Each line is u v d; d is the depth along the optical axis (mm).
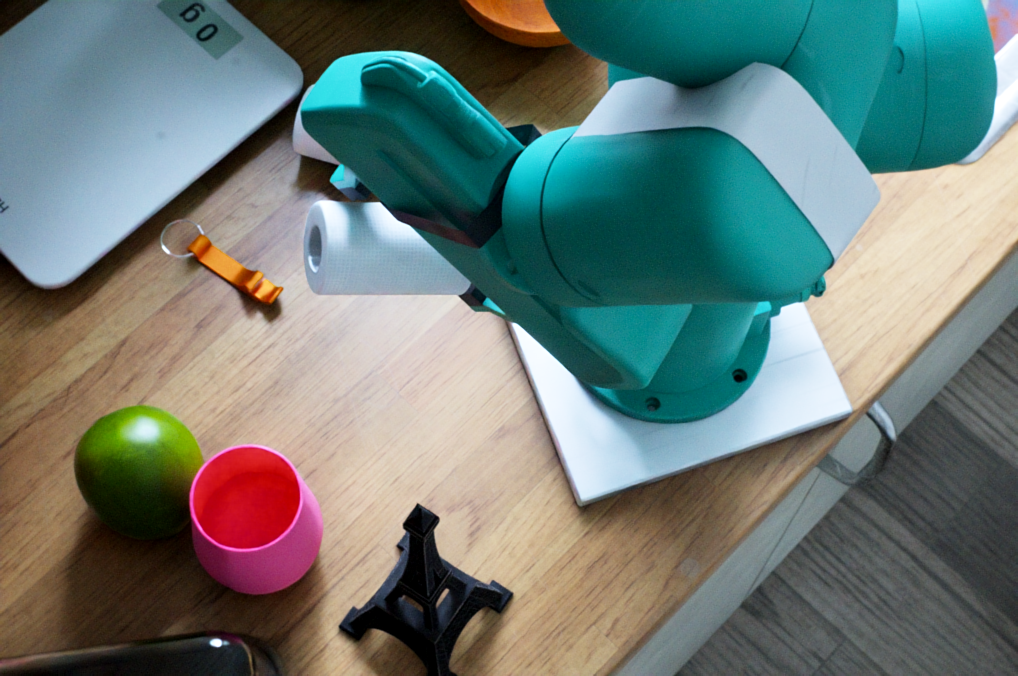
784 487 960
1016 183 1048
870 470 1145
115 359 983
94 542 936
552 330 765
